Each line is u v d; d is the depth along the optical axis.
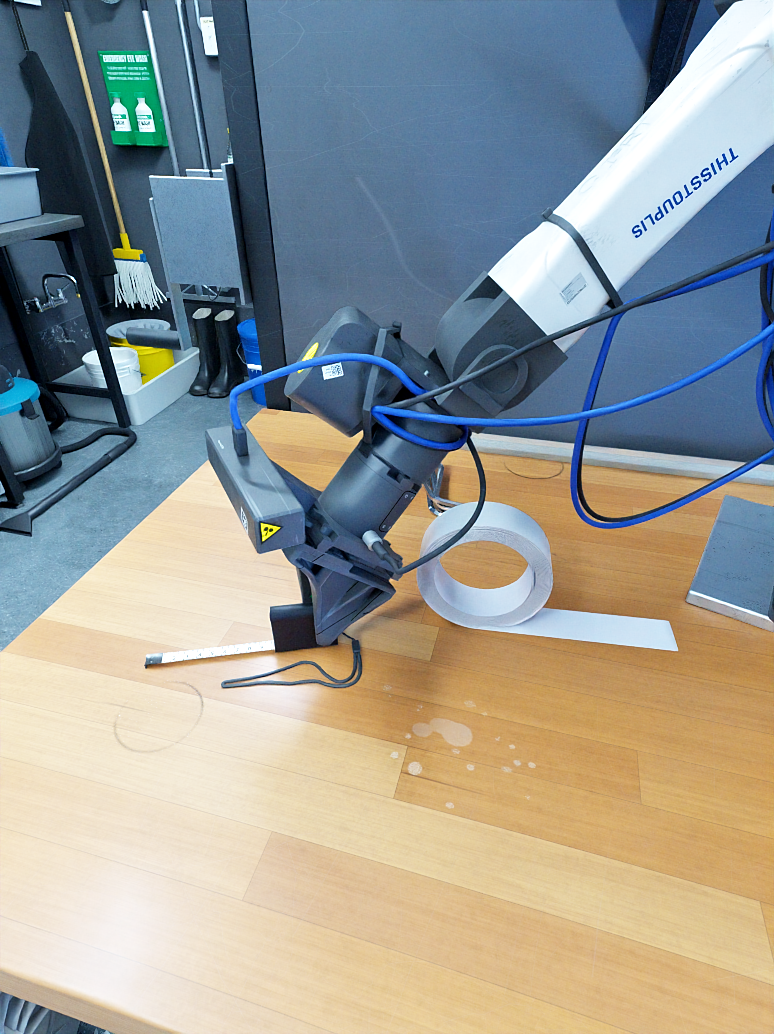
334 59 0.649
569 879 0.355
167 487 2.432
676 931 0.334
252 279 0.806
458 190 0.683
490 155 0.657
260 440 0.813
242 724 0.443
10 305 2.617
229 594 0.559
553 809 0.388
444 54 0.621
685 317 0.692
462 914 0.340
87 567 2.019
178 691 0.468
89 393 2.778
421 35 0.618
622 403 0.355
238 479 0.373
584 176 0.645
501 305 0.357
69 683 0.476
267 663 0.490
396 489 0.419
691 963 0.322
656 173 0.335
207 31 2.511
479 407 0.384
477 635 0.513
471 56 0.616
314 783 0.404
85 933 0.336
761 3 0.313
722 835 0.376
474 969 0.320
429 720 0.444
